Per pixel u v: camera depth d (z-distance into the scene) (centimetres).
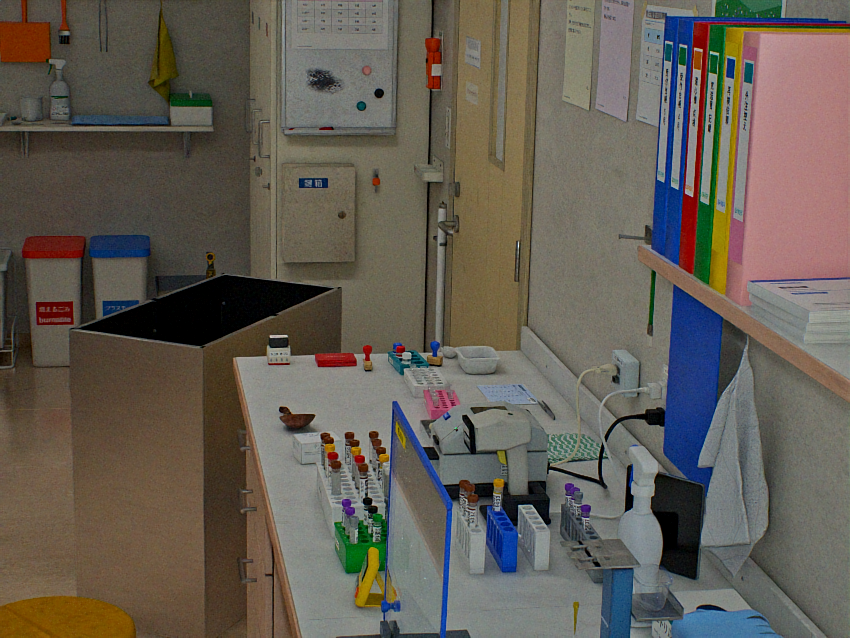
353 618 233.0
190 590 413.4
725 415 236.2
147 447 409.2
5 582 451.5
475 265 436.2
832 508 216.0
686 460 259.1
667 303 281.8
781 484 233.1
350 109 496.2
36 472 540.9
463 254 452.0
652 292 274.5
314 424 322.2
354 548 248.2
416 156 504.9
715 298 188.2
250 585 370.6
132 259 660.6
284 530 265.9
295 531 265.6
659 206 210.6
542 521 254.5
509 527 251.8
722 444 235.8
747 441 235.6
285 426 320.5
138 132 684.5
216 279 477.8
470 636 225.5
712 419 236.2
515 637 228.1
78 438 417.5
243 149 694.2
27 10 664.4
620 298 309.2
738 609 223.6
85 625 333.4
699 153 195.6
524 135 378.0
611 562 207.2
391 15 491.5
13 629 330.7
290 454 303.8
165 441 406.6
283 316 434.0
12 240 686.0
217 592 417.8
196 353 397.2
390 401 339.0
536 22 366.1
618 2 306.6
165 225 696.1
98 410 413.0
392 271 512.5
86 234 690.9
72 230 689.5
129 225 693.3
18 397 624.2
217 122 689.4
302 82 491.6
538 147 369.9
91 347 409.6
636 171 297.8
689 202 199.1
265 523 323.3
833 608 216.3
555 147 354.9
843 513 212.7
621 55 305.3
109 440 413.6
